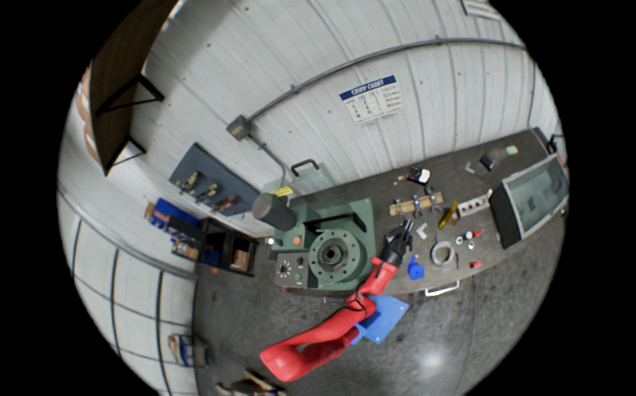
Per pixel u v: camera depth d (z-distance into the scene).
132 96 0.409
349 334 0.583
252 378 0.969
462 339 0.483
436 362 0.479
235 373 1.154
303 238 0.789
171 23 0.204
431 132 0.699
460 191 0.615
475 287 0.717
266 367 1.153
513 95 0.262
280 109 0.691
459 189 0.623
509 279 0.462
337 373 0.864
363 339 1.035
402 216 0.757
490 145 0.560
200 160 0.938
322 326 0.330
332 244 0.683
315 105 0.654
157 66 0.371
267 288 1.917
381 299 1.199
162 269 2.230
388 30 0.342
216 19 0.288
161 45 0.282
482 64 0.269
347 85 0.577
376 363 0.794
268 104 0.631
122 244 1.477
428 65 0.413
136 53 0.183
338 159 0.952
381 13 0.287
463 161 0.663
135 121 0.608
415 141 0.771
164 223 1.477
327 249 0.688
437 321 0.776
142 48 0.196
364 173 1.038
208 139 0.839
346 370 0.858
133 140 0.716
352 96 0.599
